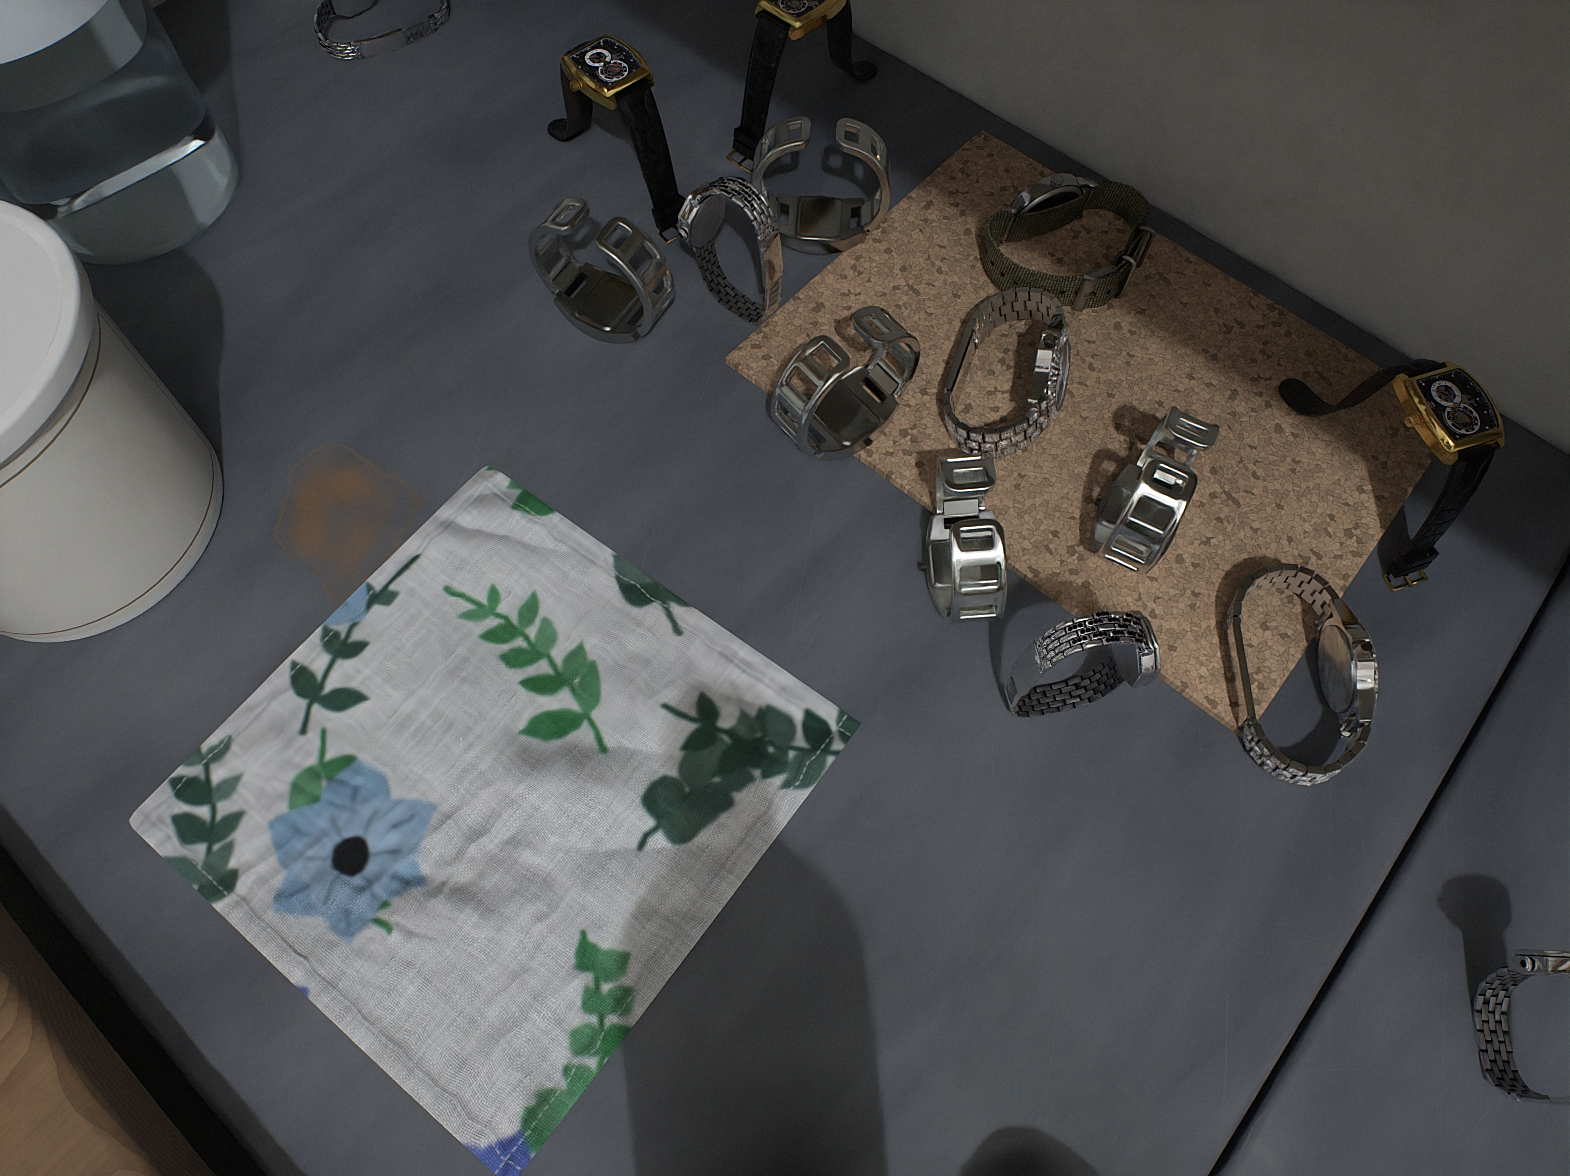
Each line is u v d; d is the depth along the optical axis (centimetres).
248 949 34.4
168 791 36.6
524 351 45.4
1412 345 46.2
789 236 47.0
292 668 38.7
